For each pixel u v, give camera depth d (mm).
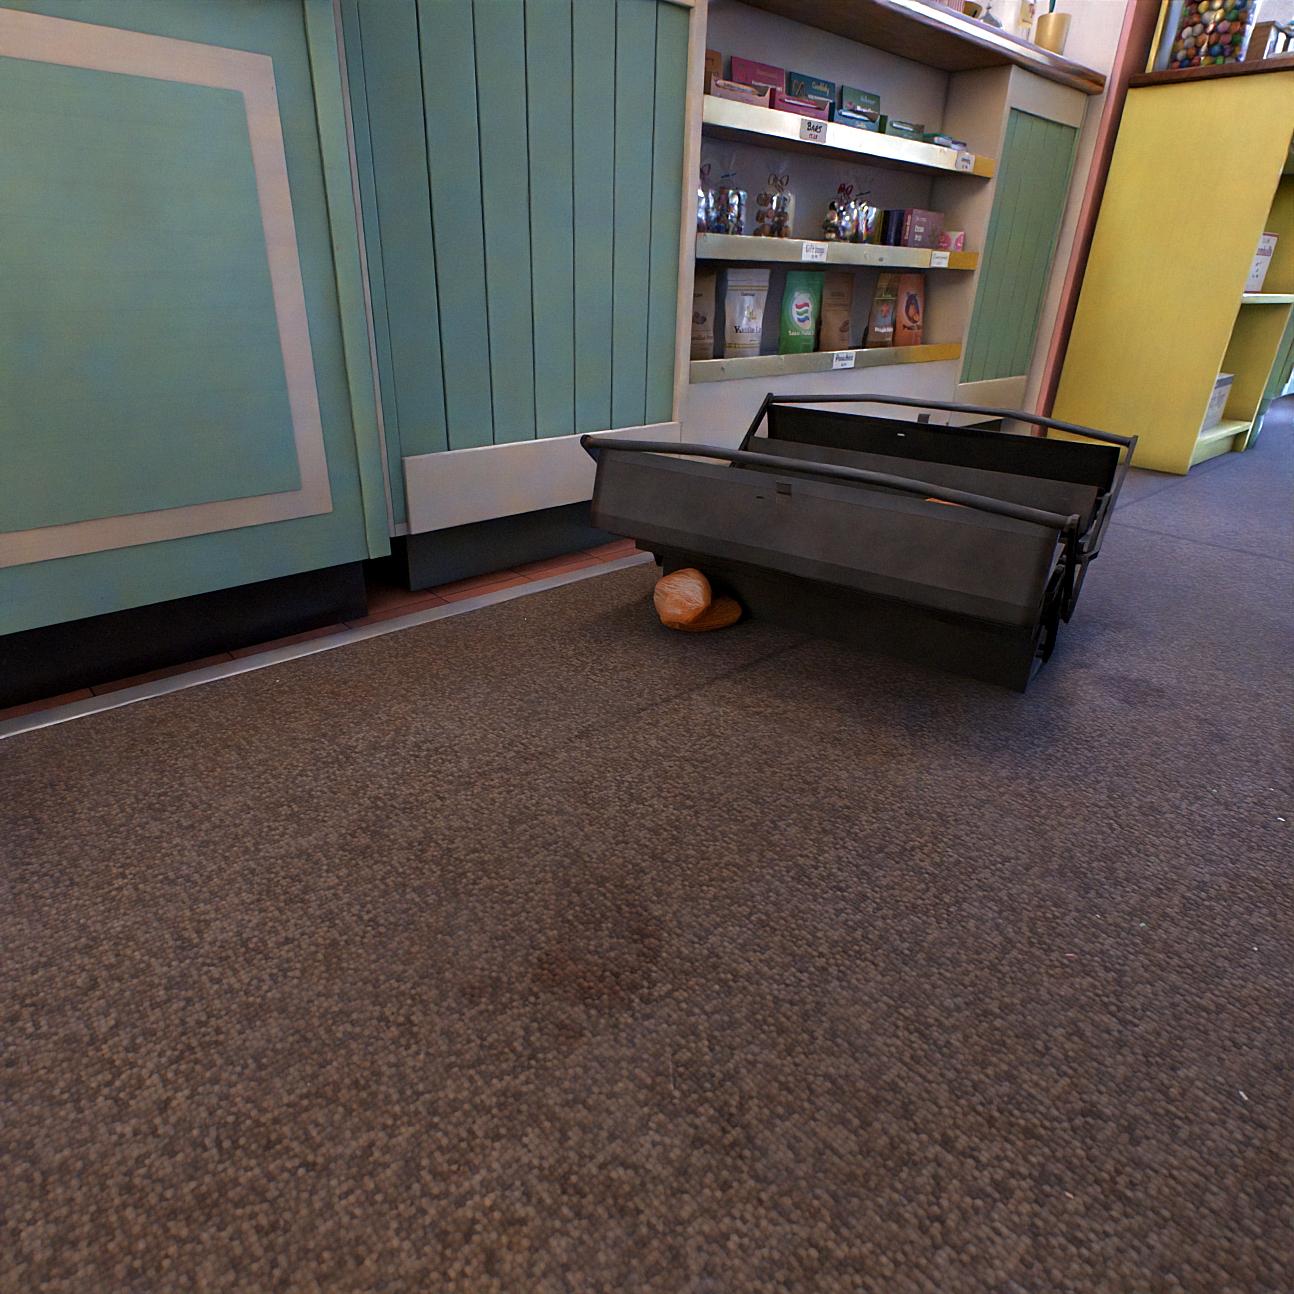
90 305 791
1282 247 2308
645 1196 451
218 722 890
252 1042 531
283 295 906
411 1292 406
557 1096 504
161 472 879
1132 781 840
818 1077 521
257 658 1027
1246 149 1908
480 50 1032
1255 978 607
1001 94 1816
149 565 908
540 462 1290
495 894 662
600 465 1055
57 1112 485
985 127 1858
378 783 796
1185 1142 489
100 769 803
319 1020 548
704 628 1144
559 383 1279
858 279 1907
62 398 800
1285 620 1258
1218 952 629
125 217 786
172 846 703
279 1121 484
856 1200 453
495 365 1193
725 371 1496
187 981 574
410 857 700
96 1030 536
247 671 1000
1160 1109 508
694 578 1131
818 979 593
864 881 690
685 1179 460
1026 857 725
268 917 632
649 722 918
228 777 798
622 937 624
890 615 1072
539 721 913
